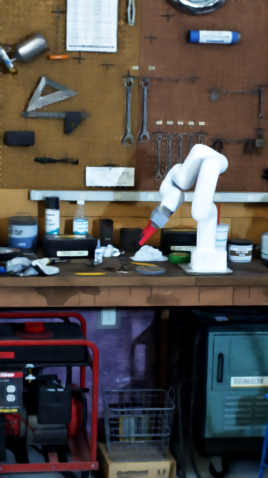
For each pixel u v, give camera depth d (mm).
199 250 4777
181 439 4866
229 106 5316
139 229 5206
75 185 5260
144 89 5213
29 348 4768
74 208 5279
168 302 4703
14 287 4590
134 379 5474
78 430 4952
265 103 5338
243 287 4743
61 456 5254
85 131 5226
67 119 5179
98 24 5135
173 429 5550
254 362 4925
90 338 5412
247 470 5153
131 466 4887
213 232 4770
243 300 4753
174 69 5243
